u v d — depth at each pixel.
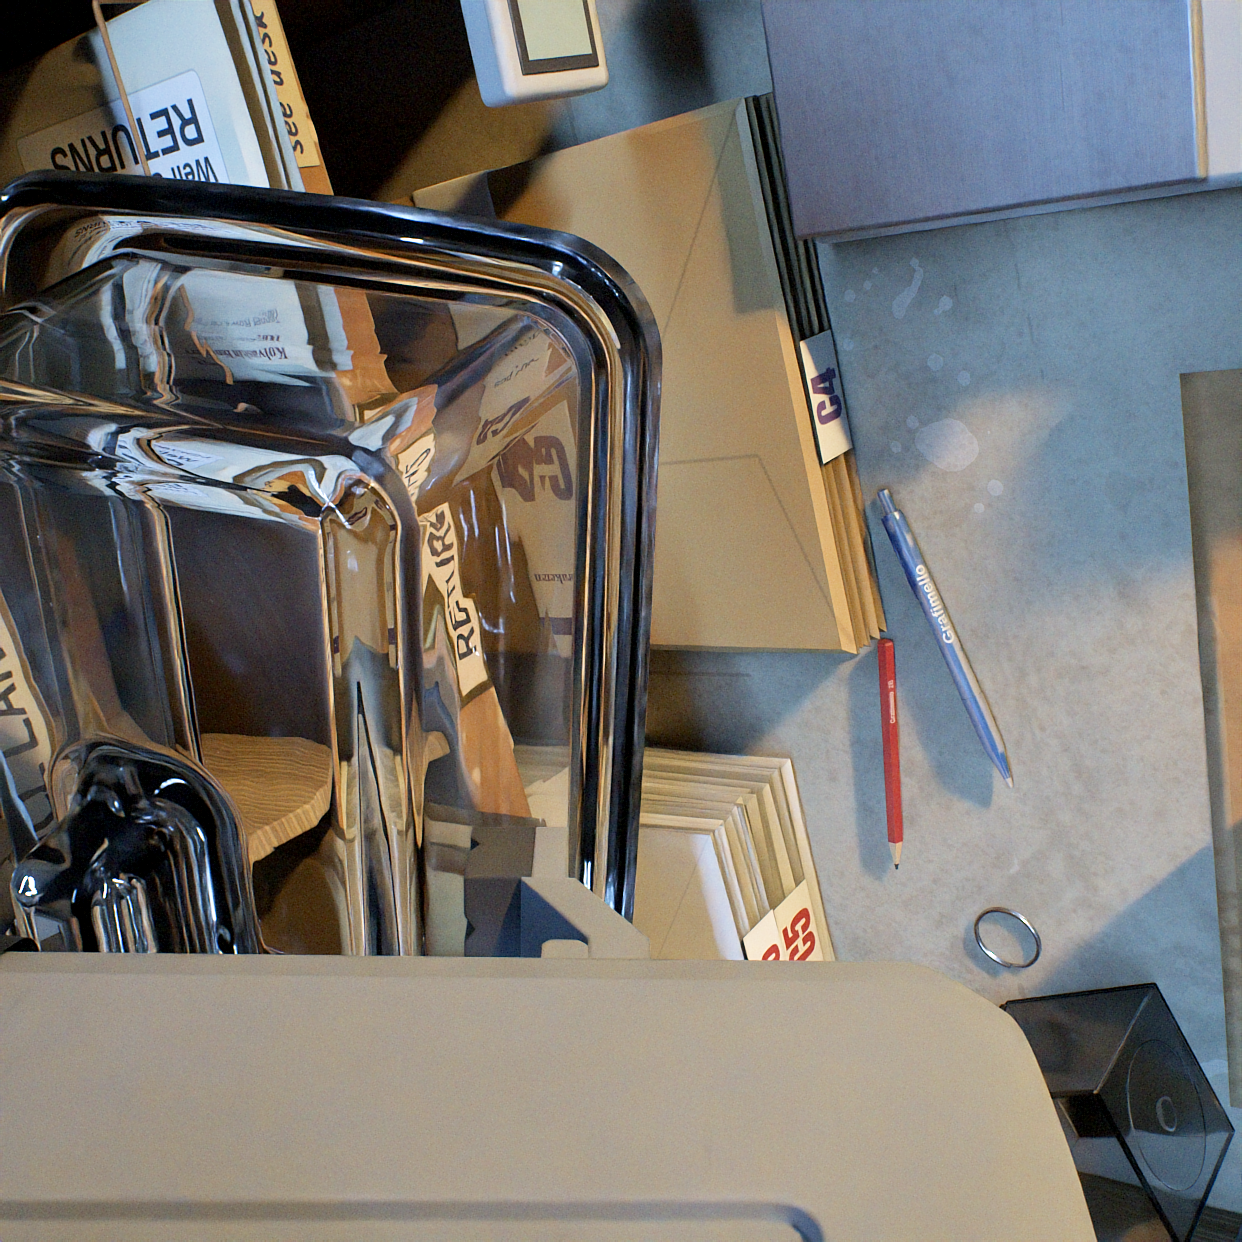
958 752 0.569
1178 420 0.459
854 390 0.532
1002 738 0.553
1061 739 0.536
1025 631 0.527
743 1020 0.138
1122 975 0.562
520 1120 0.122
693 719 0.659
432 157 0.621
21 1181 0.113
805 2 0.439
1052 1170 0.120
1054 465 0.493
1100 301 0.459
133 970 0.141
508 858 0.185
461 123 0.602
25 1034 0.131
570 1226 0.114
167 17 0.364
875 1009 0.140
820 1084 0.129
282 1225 0.113
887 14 0.424
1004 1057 0.134
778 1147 0.121
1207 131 0.392
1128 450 0.474
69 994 0.137
